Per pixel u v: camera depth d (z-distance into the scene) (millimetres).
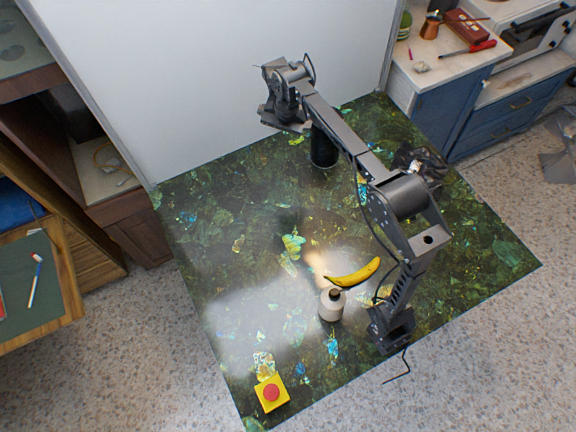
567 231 2054
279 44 1093
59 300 1224
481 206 1235
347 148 690
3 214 1344
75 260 1614
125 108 1015
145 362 1796
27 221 1354
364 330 1059
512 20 1537
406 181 625
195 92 1084
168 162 1255
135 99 1008
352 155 682
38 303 1221
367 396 1701
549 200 2147
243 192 1286
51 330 1182
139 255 1762
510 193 2176
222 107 1179
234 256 1176
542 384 1703
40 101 1393
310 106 757
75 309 1209
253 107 1244
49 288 1244
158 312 1908
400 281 793
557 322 1829
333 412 1674
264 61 1115
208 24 940
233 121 1250
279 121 996
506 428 1627
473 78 1538
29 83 922
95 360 1807
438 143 1887
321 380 1002
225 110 1195
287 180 1304
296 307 1095
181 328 1867
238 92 1162
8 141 1233
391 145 1363
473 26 1475
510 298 1891
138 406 1708
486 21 1560
